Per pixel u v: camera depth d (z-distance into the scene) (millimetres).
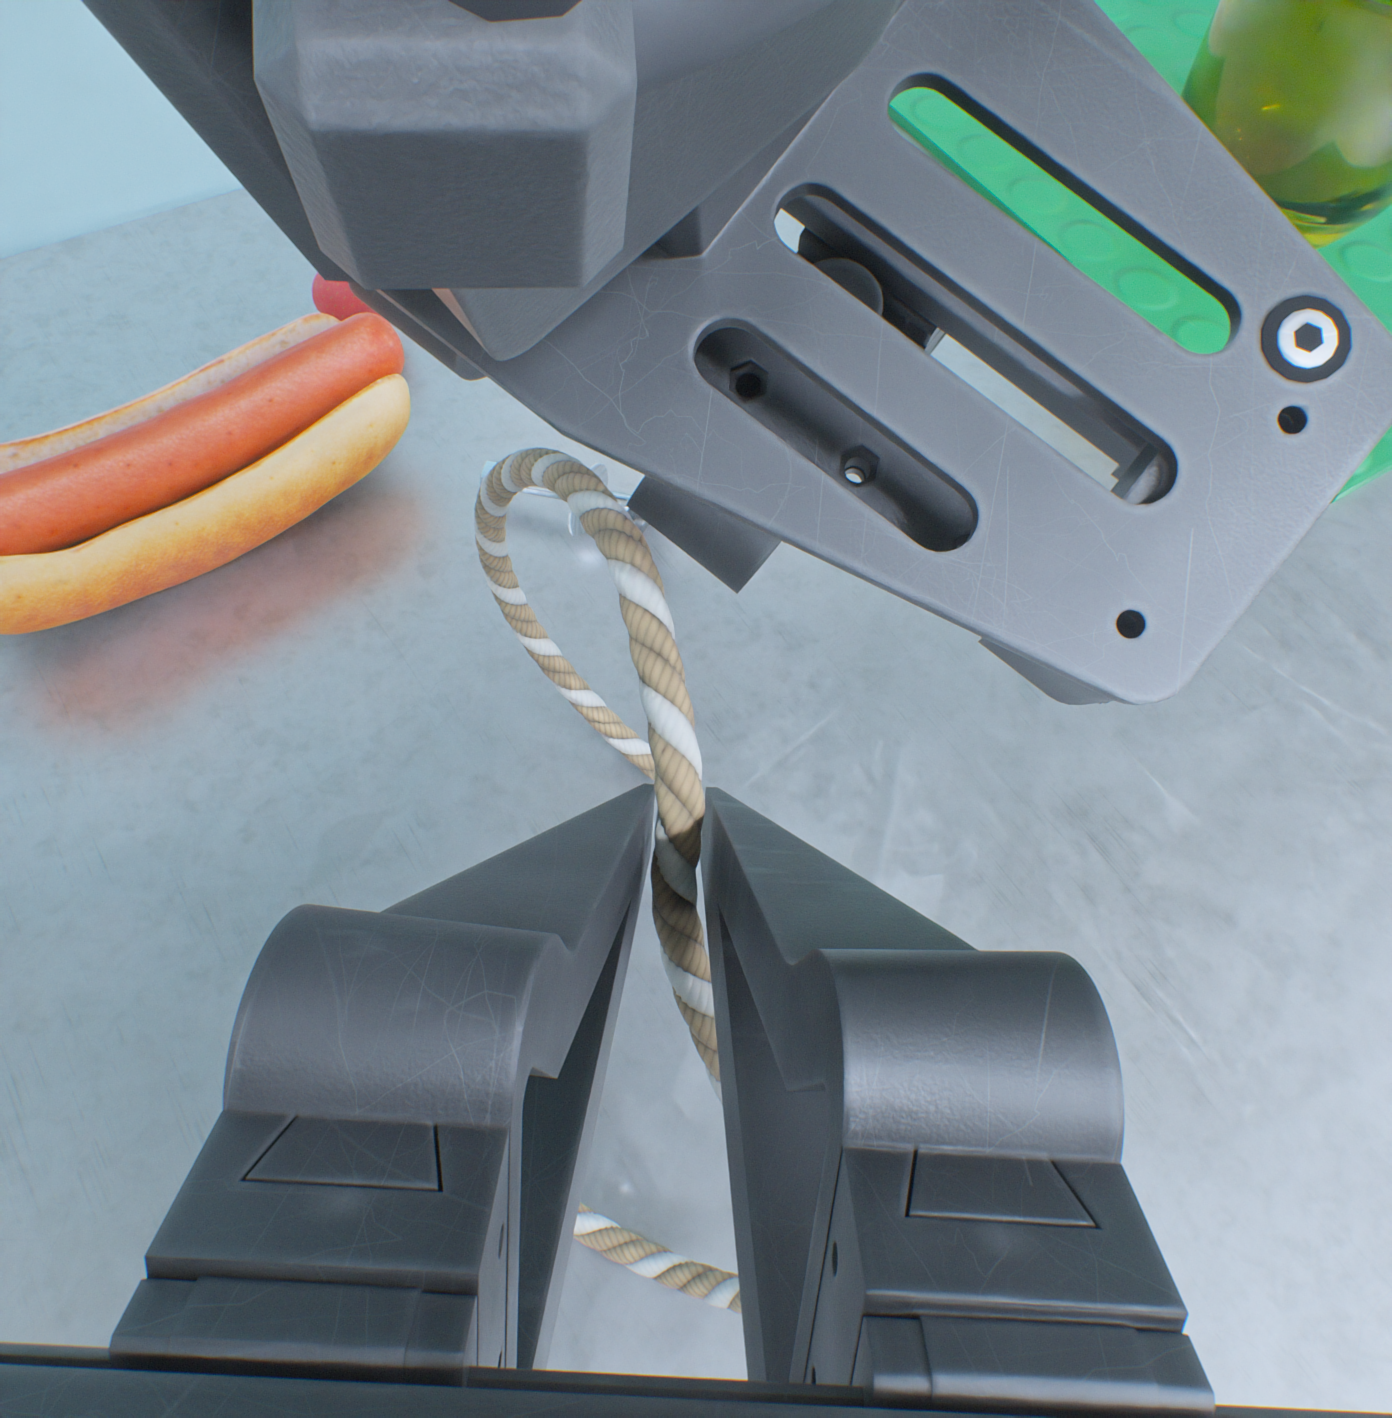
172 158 380
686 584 314
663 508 155
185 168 384
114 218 384
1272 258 112
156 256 365
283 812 271
